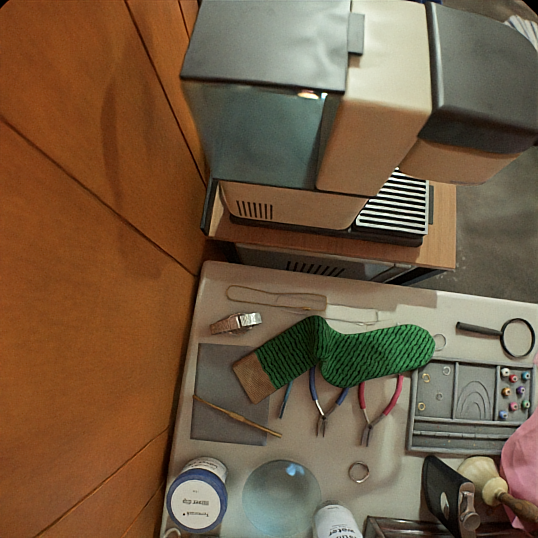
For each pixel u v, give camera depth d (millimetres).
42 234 184
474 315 516
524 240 1293
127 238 295
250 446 488
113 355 296
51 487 211
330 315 521
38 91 159
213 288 533
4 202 151
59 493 221
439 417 484
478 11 1536
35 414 192
